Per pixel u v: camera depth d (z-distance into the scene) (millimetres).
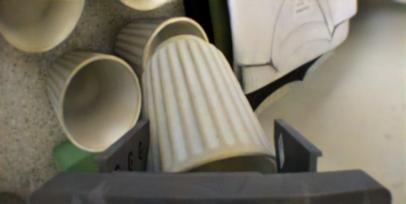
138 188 89
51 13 284
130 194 85
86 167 380
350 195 80
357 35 886
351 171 96
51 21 275
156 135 184
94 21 350
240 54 385
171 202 83
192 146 166
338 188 83
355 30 915
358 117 602
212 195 84
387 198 80
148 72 214
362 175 91
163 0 291
